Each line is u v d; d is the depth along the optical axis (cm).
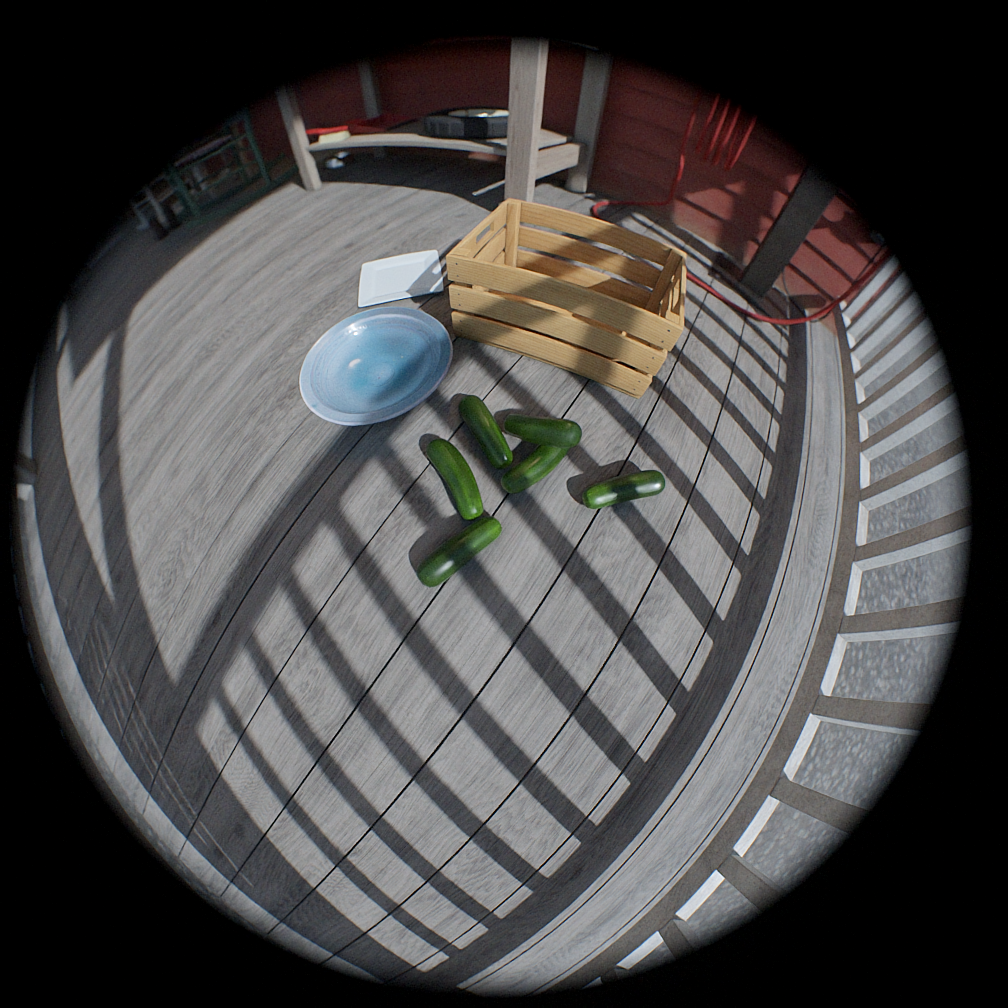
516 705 47.2
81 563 50.0
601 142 74.8
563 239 60.0
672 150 63.8
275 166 127.1
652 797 41.8
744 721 45.1
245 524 54.5
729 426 62.1
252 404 62.2
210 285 78.9
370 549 53.8
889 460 63.8
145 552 52.1
